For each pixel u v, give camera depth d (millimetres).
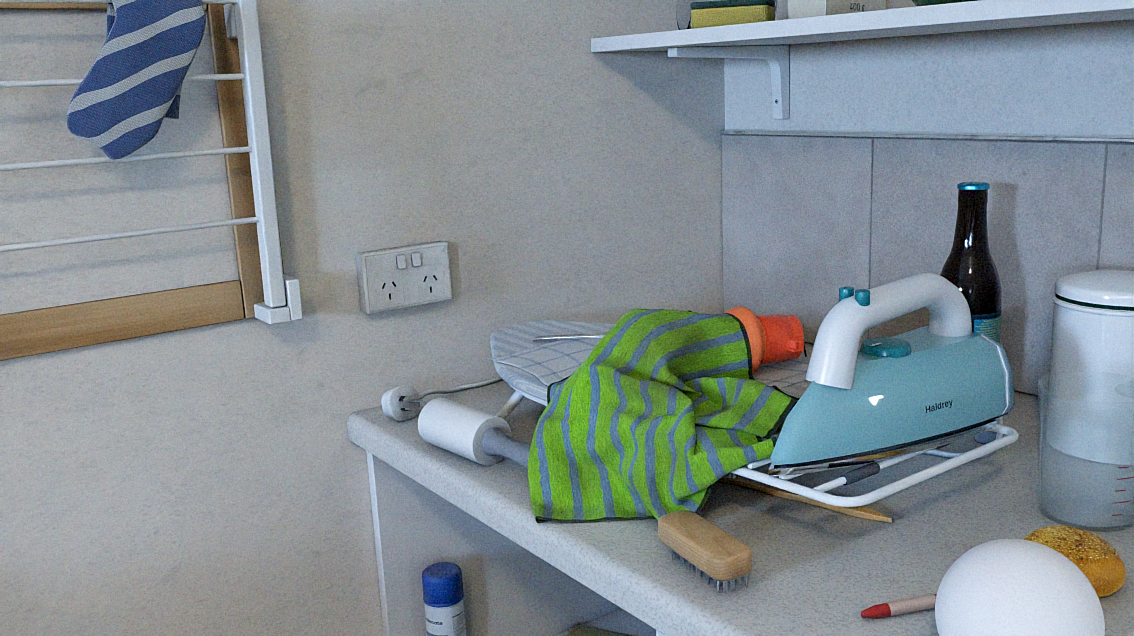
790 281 1471
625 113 1423
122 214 1055
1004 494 925
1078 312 976
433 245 1251
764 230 1496
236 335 1147
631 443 921
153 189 1069
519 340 1226
